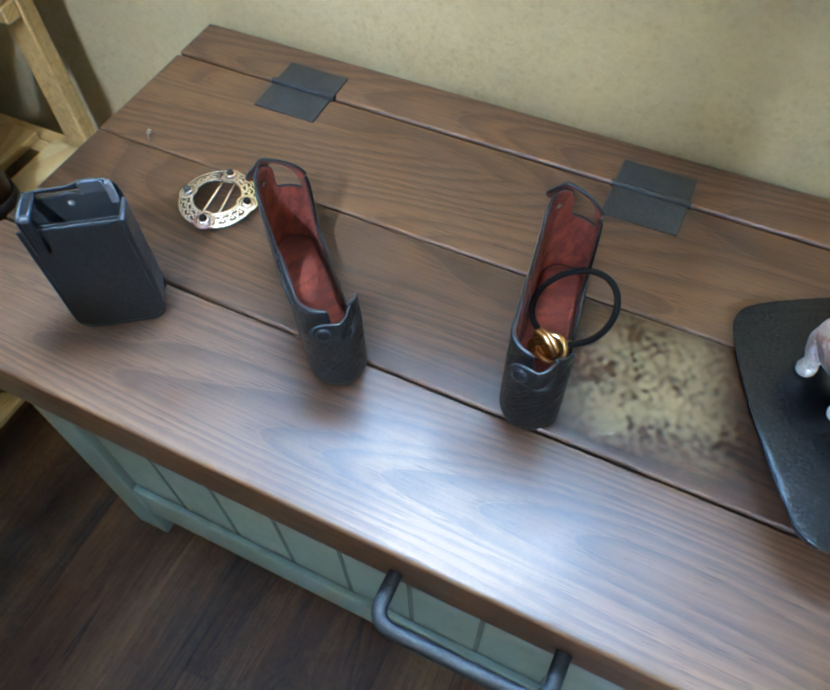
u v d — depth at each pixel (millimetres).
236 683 820
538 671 651
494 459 459
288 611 862
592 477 450
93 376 499
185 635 850
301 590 875
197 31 760
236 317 524
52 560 902
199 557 900
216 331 517
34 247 444
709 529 431
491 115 638
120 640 848
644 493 444
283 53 694
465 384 489
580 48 583
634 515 437
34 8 763
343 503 445
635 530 431
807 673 387
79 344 514
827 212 567
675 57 554
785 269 537
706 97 568
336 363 463
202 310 528
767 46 518
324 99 653
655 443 462
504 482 450
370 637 844
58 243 449
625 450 460
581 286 526
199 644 844
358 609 758
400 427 472
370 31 661
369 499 446
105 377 498
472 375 493
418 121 636
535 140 619
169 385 494
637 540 428
